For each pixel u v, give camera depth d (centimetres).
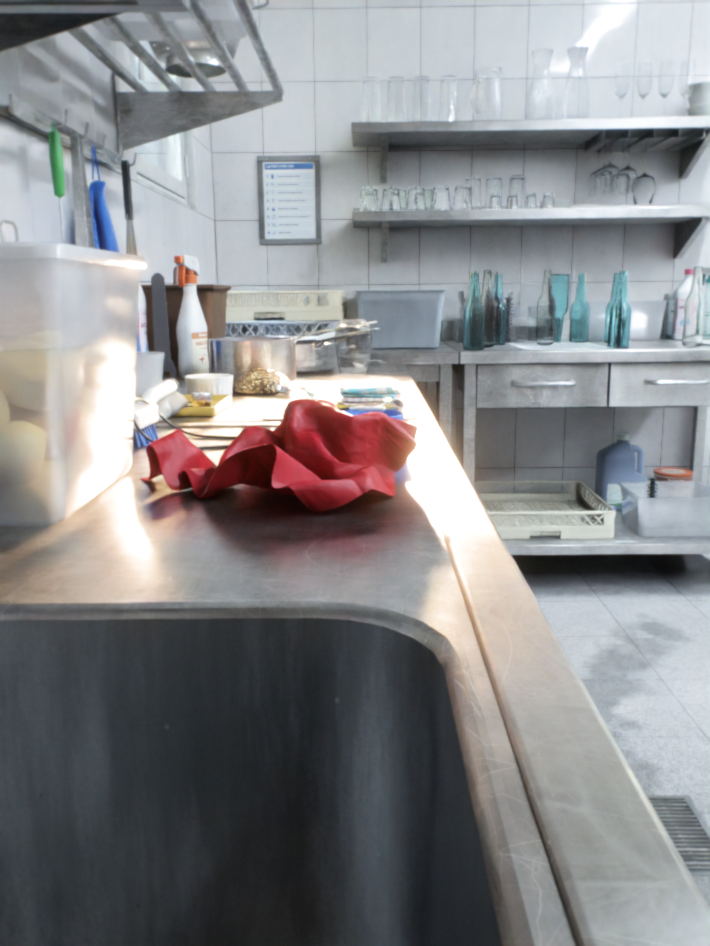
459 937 35.7
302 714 52.7
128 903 55.2
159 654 52.1
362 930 54.3
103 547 63.9
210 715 52.8
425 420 124.8
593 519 312.5
